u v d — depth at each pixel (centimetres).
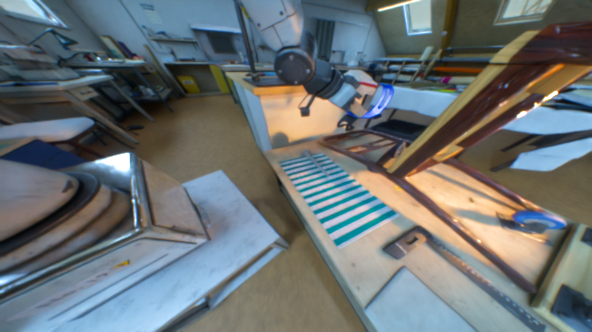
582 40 13.2
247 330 52.7
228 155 147.5
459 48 355.1
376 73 258.4
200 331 52.3
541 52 15.0
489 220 41.5
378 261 32.3
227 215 38.7
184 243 22.6
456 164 52.6
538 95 35.0
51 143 97.6
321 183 52.2
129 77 283.2
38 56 118.9
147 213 17.8
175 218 22.3
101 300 19.8
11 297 12.1
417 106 148.7
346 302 59.4
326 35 405.4
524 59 16.1
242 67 169.5
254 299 59.5
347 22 398.3
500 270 30.3
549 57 14.8
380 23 435.1
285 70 22.0
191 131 193.2
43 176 14.7
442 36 375.2
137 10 256.4
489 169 137.9
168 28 286.2
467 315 25.7
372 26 442.4
